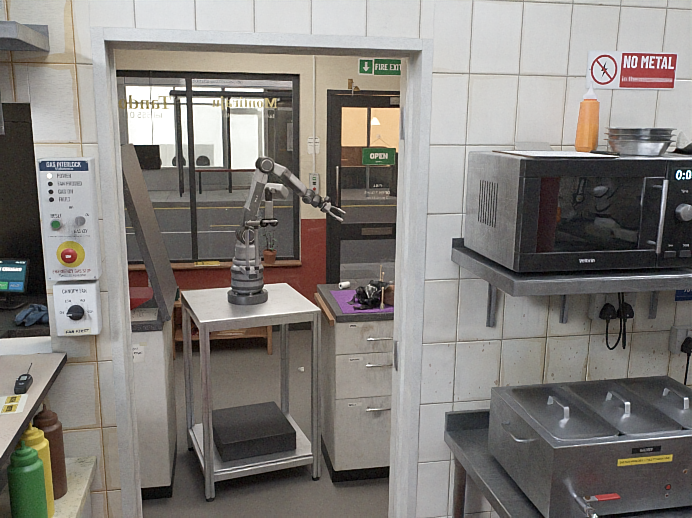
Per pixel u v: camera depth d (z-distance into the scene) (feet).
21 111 11.003
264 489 11.033
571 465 5.247
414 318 6.712
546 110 6.521
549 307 6.992
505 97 6.415
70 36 5.587
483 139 6.461
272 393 14.922
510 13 6.253
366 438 10.960
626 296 6.972
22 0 5.463
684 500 5.536
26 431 5.198
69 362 6.163
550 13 6.325
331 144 18.545
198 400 14.506
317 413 11.074
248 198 10.858
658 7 6.523
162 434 10.279
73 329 5.903
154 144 17.809
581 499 5.265
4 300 10.867
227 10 5.776
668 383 6.478
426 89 6.245
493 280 5.636
